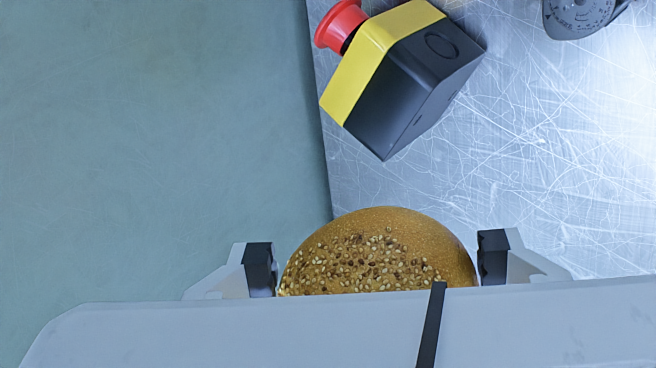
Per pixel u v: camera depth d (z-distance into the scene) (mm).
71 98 330
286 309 194
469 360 169
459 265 238
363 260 229
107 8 337
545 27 353
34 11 303
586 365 163
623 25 351
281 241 502
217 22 406
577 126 393
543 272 213
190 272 426
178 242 413
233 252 242
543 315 182
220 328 189
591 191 406
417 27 379
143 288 394
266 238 486
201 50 399
